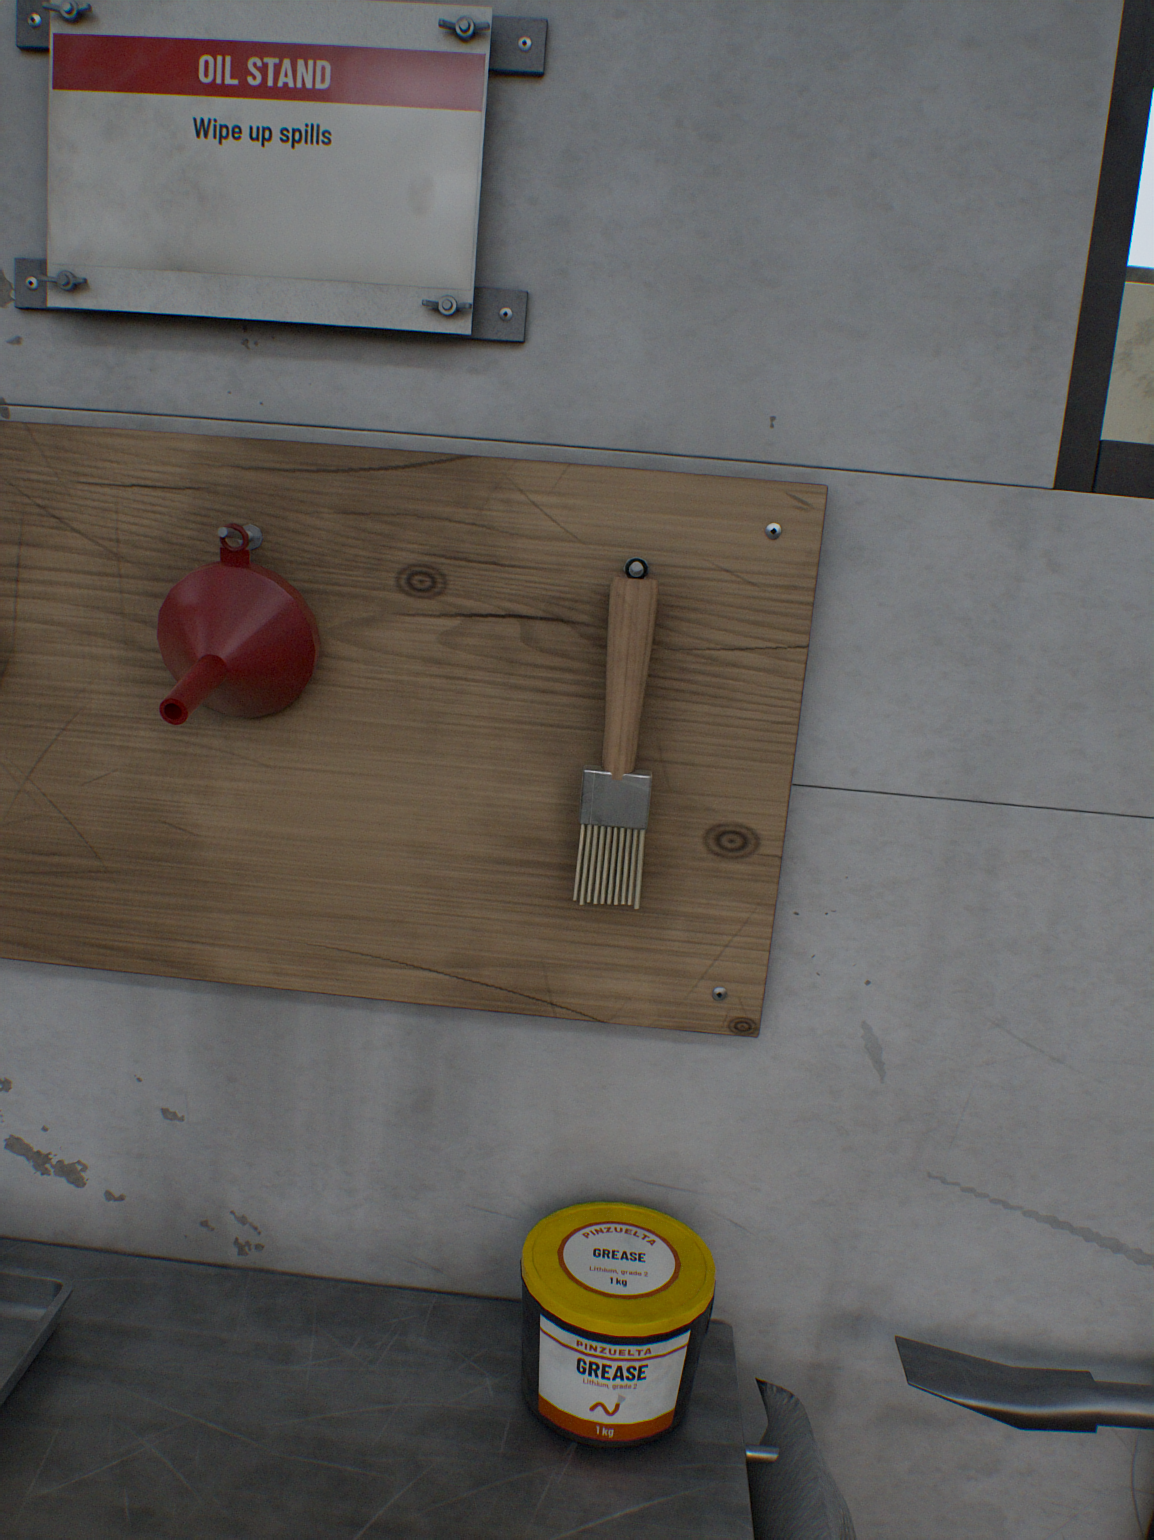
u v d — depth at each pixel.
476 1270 0.850
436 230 0.676
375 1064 0.818
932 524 0.718
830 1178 0.818
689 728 0.734
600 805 0.709
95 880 0.779
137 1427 0.697
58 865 0.778
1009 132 0.667
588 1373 0.697
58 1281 0.776
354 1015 0.811
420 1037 0.812
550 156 0.685
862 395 0.704
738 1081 0.806
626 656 0.686
